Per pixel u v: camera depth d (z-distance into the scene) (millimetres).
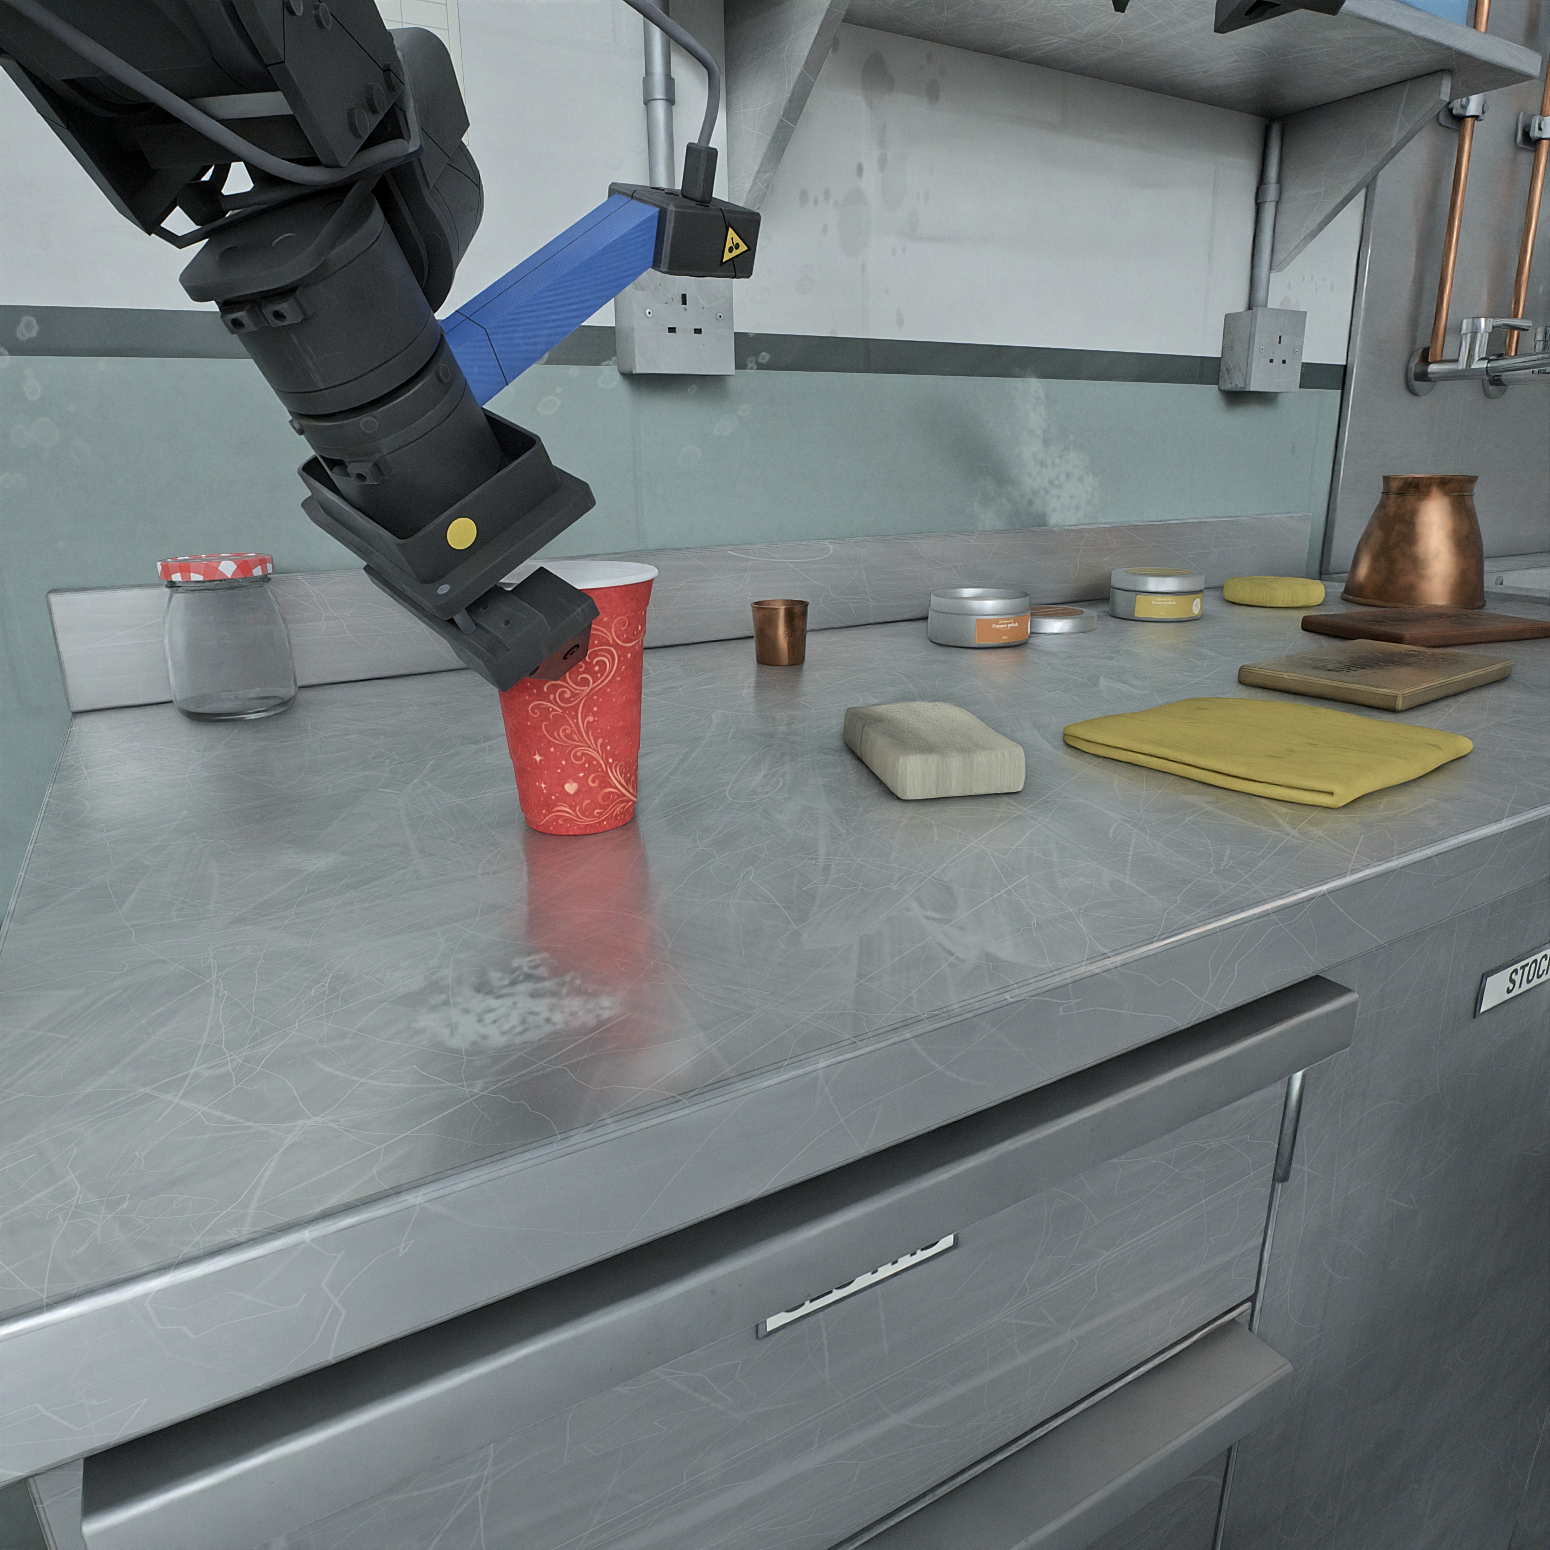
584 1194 255
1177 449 1164
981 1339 392
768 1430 346
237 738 618
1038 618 924
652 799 496
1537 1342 720
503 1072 277
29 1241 217
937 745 499
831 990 317
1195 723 568
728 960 337
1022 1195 330
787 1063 280
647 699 700
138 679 700
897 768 485
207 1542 220
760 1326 330
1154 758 529
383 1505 278
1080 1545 405
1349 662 716
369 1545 279
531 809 451
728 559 897
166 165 286
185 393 693
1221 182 1101
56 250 640
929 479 1008
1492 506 1485
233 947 351
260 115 274
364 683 765
